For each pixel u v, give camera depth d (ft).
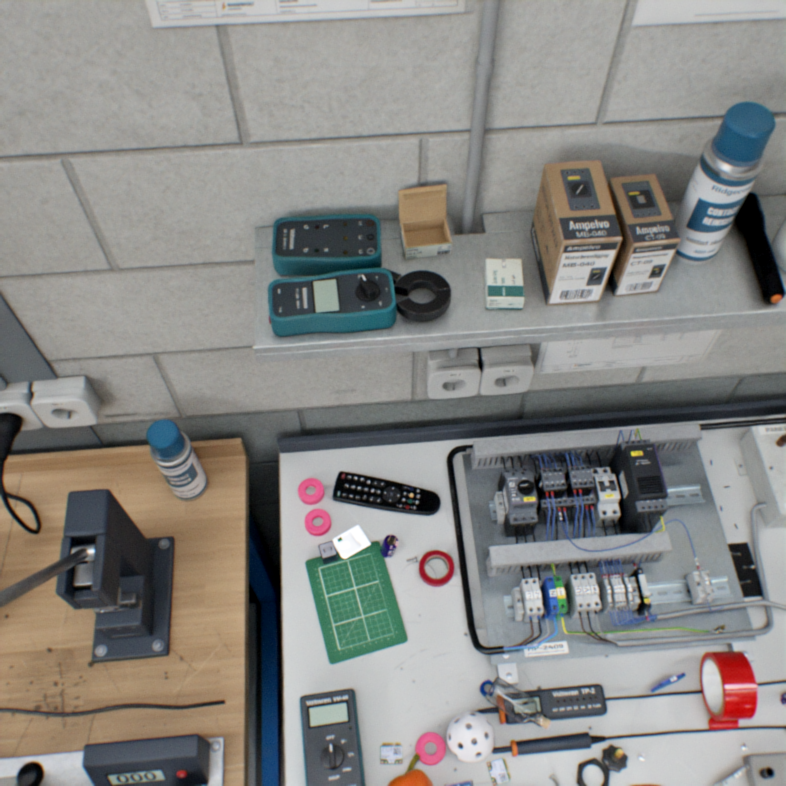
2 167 2.995
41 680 4.275
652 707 4.246
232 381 4.397
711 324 3.183
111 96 2.776
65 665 4.314
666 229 2.993
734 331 4.434
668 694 4.264
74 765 4.039
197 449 4.805
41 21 2.519
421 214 3.299
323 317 3.026
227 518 4.732
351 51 2.712
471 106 2.955
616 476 4.635
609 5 2.654
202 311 3.845
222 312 3.866
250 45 2.658
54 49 2.605
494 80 2.866
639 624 4.378
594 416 4.946
